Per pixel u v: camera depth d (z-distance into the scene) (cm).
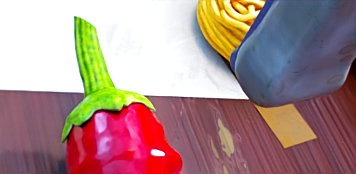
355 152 27.3
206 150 24.4
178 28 28.6
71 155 19.2
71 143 19.4
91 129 19.0
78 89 24.1
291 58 9.8
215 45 27.6
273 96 10.2
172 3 29.6
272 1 9.9
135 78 25.6
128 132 18.8
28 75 23.7
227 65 28.1
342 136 27.7
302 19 9.4
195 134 24.7
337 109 28.8
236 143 25.2
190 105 25.7
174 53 27.4
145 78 25.8
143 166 18.4
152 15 28.6
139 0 28.9
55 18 26.2
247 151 25.1
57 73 24.3
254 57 10.3
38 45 24.9
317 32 9.3
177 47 27.7
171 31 28.3
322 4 9.0
